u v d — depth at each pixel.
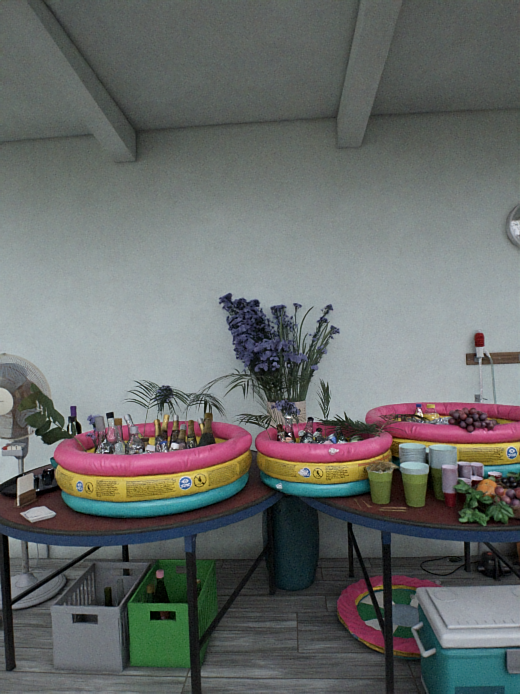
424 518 1.406
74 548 2.800
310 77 2.299
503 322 2.651
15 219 2.839
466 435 1.752
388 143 2.699
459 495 1.542
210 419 2.079
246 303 2.641
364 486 1.653
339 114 2.581
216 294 2.756
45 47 1.823
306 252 2.725
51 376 2.817
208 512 1.533
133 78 2.249
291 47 2.059
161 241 2.779
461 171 2.671
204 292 2.761
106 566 2.163
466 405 2.452
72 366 2.809
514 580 2.340
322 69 2.234
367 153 2.706
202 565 2.162
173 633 1.778
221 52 2.078
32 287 2.828
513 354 2.632
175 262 2.773
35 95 2.352
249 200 2.748
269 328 2.621
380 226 2.699
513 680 1.362
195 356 2.762
